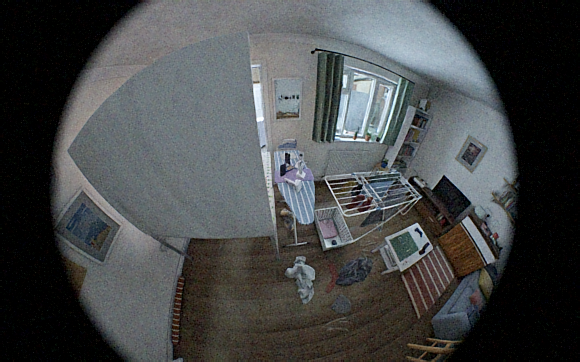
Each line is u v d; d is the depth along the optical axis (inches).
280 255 59.19
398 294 36.04
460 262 26.83
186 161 14.74
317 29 26.63
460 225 32.49
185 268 49.93
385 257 47.71
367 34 21.81
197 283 45.36
